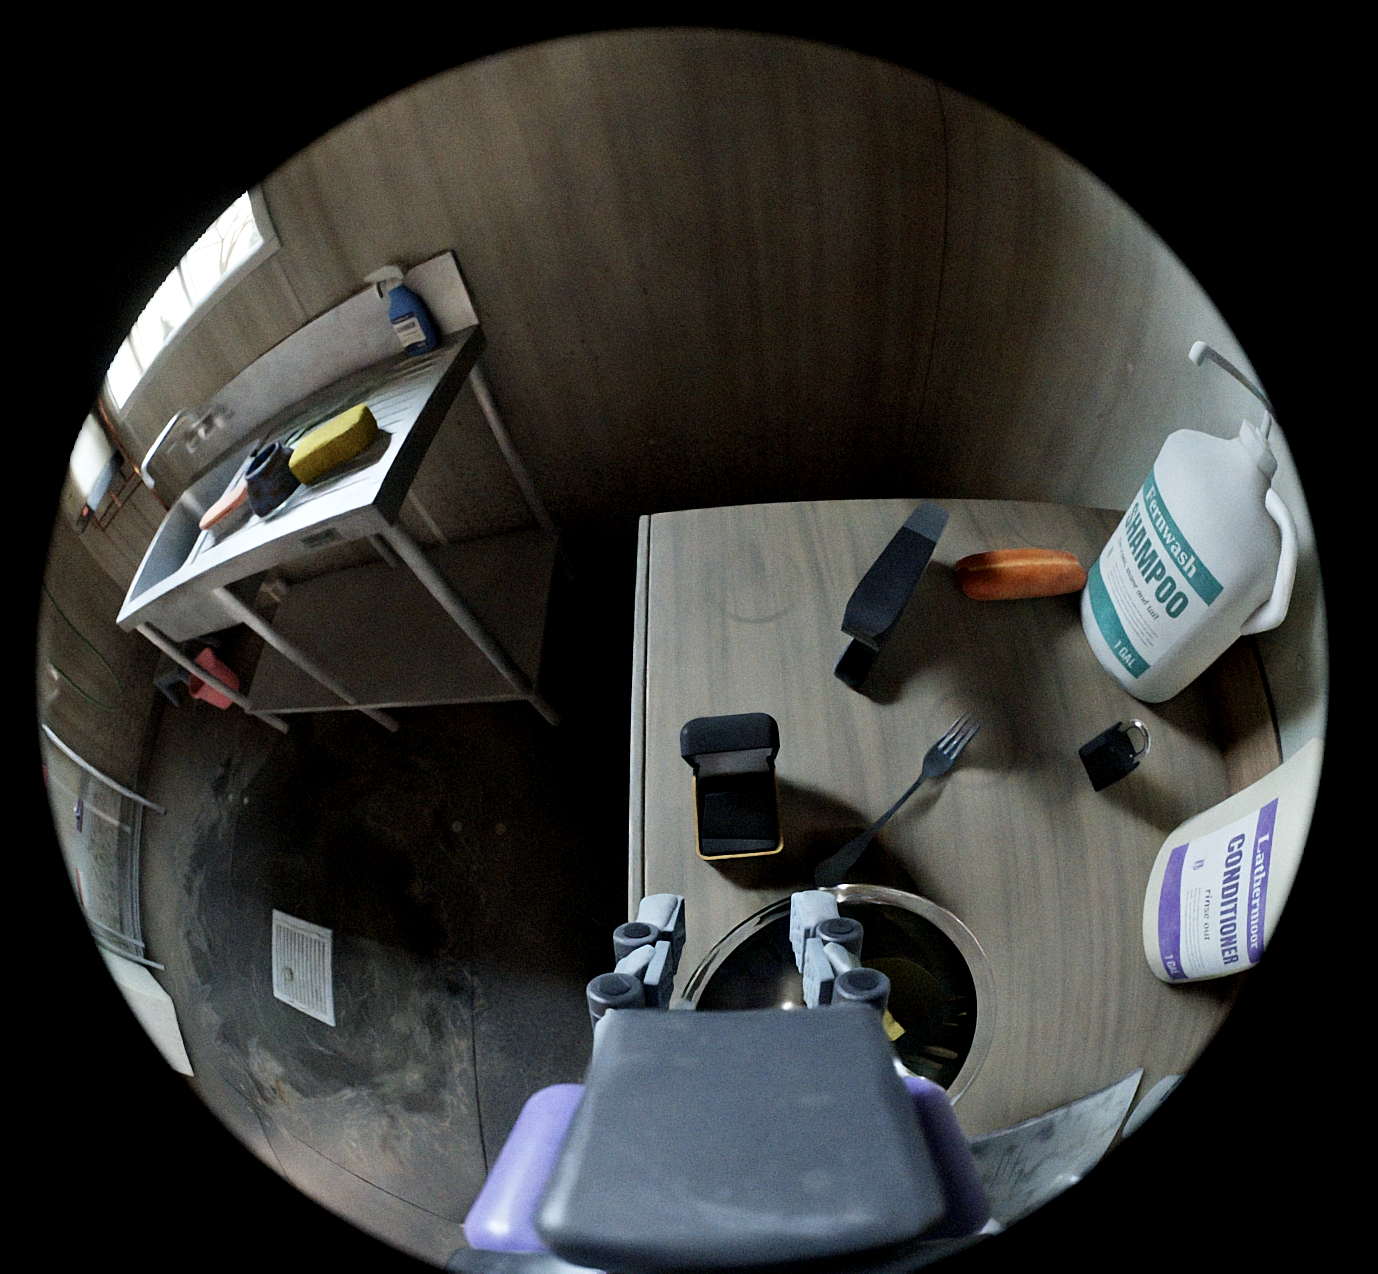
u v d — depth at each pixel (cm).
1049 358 51.1
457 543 153.6
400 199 53.7
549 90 36.9
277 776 144.4
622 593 156.2
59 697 81.9
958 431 91.0
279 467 64.2
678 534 47.0
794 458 127.1
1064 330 44.4
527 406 110.0
